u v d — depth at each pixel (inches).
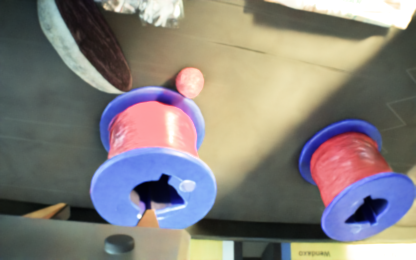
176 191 12.11
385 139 15.46
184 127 12.24
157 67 12.00
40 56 11.16
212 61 12.12
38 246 2.76
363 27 11.94
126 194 10.88
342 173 13.22
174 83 12.46
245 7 11.08
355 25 11.86
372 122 14.73
